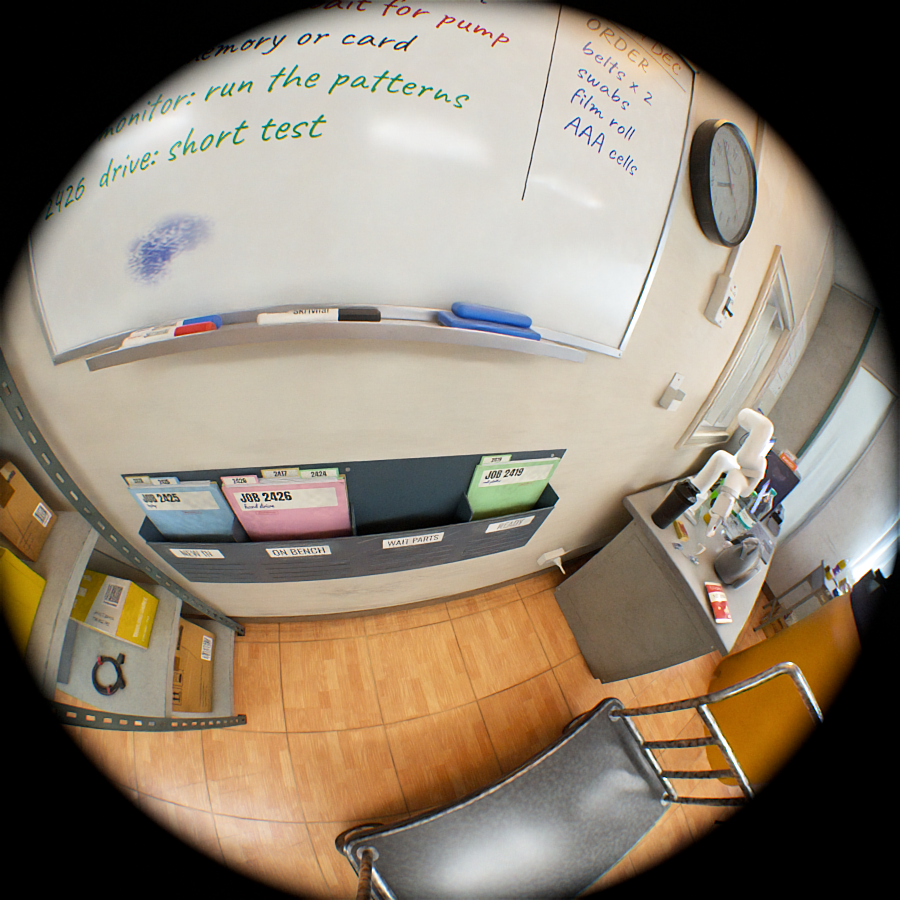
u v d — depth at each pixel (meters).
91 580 0.293
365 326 0.214
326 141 0.130
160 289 0.160
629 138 0.143
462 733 0.703
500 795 0.375
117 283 0.125
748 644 0.869
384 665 0.891
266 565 0.470
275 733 0.554
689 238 0.265
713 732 0.228
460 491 0.566
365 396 0.359
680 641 0.544
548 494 0.639
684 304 0.370
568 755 0.469
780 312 0.483
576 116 0.130
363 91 0.097
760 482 0.865
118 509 0.319
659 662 0.596
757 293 0.374
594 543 1.299
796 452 1.052
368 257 0.229
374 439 0.415
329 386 0.332
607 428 0.575
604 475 0.742
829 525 0.676
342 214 0.190
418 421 0.415
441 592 1.055
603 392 0.485
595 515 0.969
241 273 0.194
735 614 0.457
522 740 0.680
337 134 0.127
